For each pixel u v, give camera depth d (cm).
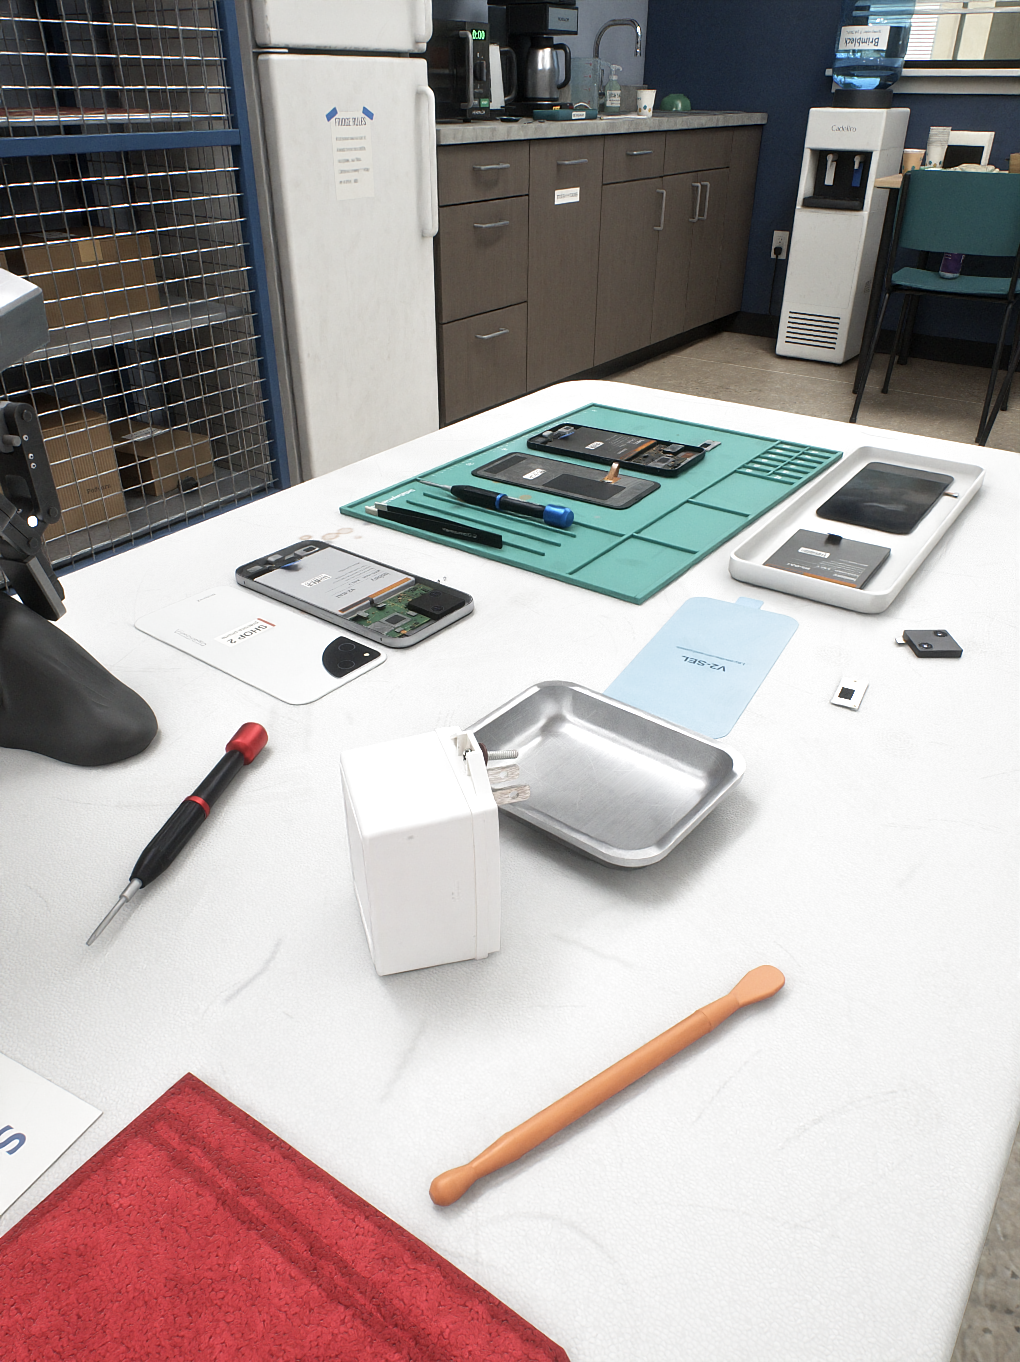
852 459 83.5
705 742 45.7
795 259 408.6
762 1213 28.7
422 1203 28.9
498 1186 29.4
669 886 40.4
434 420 302.8
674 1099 31.9
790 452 87.2
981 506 77.0
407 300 276.9
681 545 69.5
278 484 252.2
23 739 47.8
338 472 82.8
